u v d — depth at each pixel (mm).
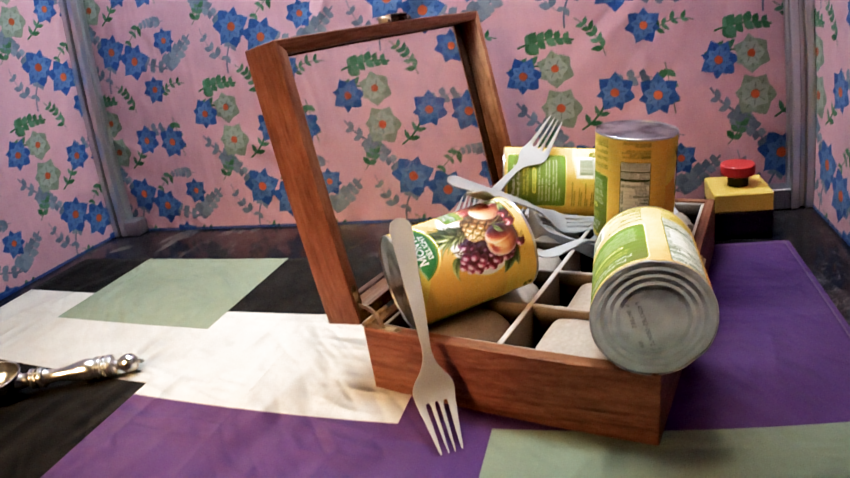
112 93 929
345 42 498
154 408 465
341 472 373
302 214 448
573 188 602
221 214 939
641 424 354
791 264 551
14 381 482
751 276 544
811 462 308
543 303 475
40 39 839
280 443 409
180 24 859
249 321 609
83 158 922
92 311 677
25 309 703
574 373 368
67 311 684
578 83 741
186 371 521
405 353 438
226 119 885
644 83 720
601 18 710
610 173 517
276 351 542
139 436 428
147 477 380
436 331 448
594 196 555
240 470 383
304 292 664
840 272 518
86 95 909
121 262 843
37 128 832
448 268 424
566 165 607
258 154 888
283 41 420
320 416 437
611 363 360
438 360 423
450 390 406
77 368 501
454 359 415
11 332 637
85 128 929
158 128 924
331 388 473
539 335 458
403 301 454
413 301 408
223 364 528
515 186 609
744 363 417
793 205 684
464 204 641
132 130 939
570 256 532
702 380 409
